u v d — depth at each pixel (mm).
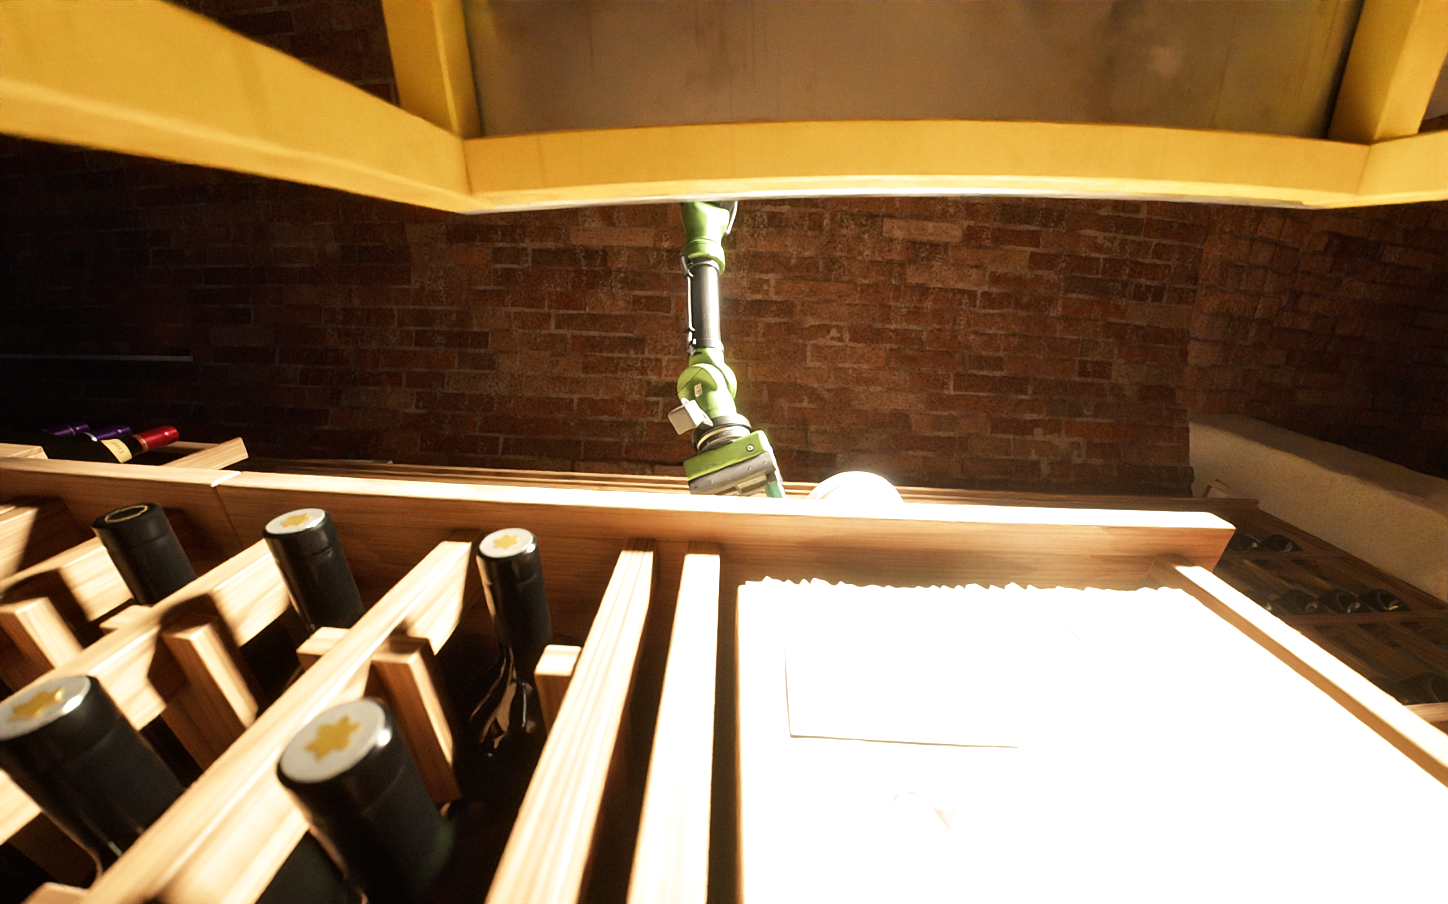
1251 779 158
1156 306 1203
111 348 1200
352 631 214
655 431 1196
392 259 1189
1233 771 162
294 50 1023
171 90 88
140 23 81
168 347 1200
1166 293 1202
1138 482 1199
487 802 204
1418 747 164
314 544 233
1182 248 1169
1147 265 1182
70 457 503
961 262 1191
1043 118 220
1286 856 132
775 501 317
